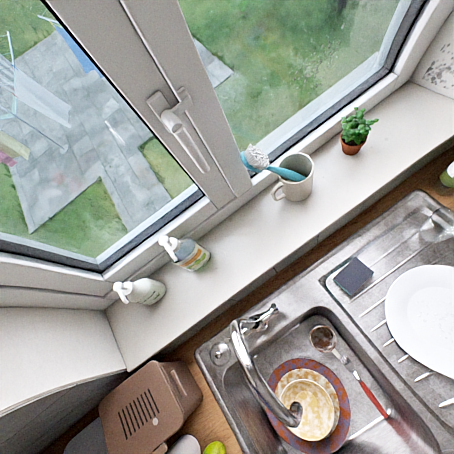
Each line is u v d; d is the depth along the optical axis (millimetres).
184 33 315
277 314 756
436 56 643
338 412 761
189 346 804
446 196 727
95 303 699
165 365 672
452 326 631
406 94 697
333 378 796
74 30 270
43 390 482
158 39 304
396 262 715
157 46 309
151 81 343
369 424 754
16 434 552
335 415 762
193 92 382
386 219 751
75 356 576
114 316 743
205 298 681
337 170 686
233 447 686
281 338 892
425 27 581
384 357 654
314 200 678
